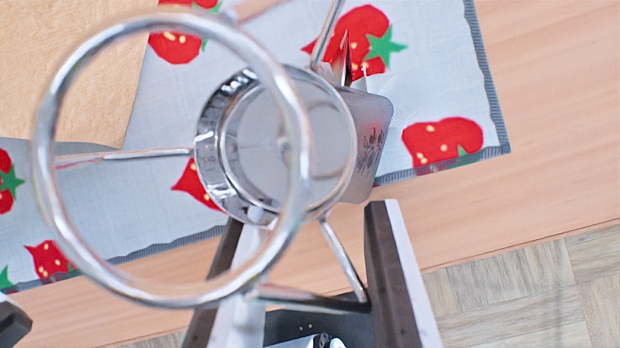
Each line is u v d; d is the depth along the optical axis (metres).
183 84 0.233
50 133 0.052
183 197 0.239
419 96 0.213
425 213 0.219
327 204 0.112
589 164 0.204
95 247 0.252
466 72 0.209
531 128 0.207
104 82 0.207
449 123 0.212
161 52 0.233
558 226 0.209
